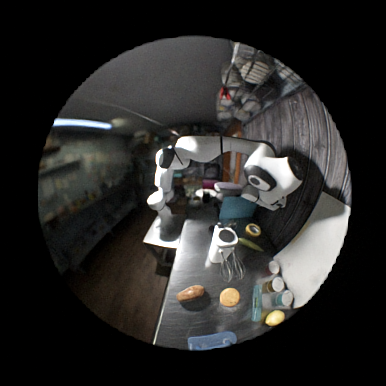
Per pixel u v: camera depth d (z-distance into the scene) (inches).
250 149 8.95
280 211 12.00
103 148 43.24
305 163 5.21
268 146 6.55
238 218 22.41
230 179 72.80
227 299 4.60
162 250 42.19
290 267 3.93
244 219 21.65
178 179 86.35
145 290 17.20
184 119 60.11
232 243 8.43
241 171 34.15
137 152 76.81
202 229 19.41
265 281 5.28
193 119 60.71
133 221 63.97
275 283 3.58
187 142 11.03
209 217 23.79
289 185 4.44
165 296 5.39
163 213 23.22
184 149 11.83
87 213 32.13
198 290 5.88
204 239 16.50
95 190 39.03
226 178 71.78
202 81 15.89
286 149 9.05
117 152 62.76
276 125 9.36
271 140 12.91
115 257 27.85
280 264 6.18
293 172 3.65
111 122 30.16
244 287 5.83
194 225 20.80
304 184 5.99
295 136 5.65
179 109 42.31
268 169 5.75
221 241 8.93
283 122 7.00
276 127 9.64
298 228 6.33
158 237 23.81
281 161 4.62
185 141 11.28
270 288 3.53
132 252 35.88
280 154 11.20
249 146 8.76
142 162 80.51
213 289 6.68
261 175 6.34
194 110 44.73
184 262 11.45
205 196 30.39
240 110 15.33
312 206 4.17
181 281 8.09
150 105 30.81
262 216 18.60
